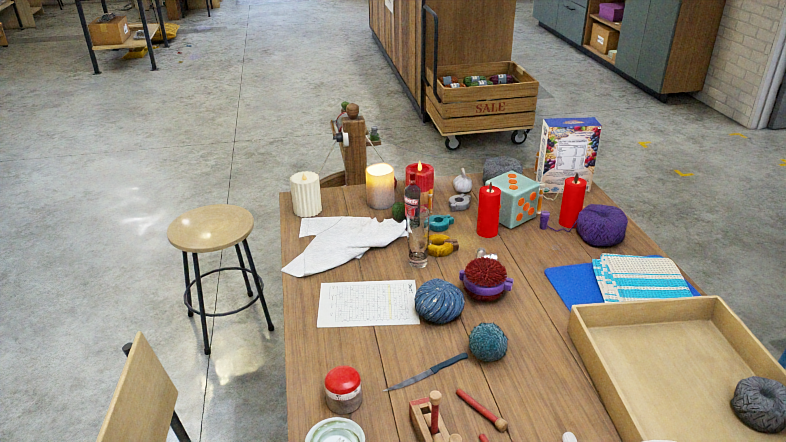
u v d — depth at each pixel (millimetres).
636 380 1078
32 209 3146
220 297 2494
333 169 3488
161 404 1108
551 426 1004
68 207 3158
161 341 2273
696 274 2575
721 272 2585
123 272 2655
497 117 3560
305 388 1084
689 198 3133
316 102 4434
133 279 2610
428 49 3804
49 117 4263
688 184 3264
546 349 1159
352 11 6970
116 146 3816
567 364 1124
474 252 1443
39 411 1994
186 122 4141
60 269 2682
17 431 1926
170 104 4448
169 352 2222
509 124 3598
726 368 1100
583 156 1628
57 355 2218
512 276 1359
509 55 3919
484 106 3509
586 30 5205
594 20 5171
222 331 2315
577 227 1484
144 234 2920
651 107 4240
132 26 5478
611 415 1010
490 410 1035
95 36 5015
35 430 1928
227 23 6569
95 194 3275
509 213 1504
